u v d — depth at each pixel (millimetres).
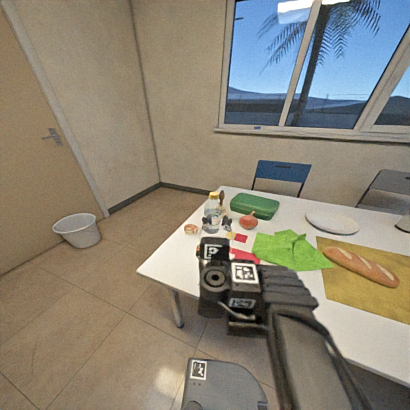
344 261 536
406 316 423
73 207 1559
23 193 1213
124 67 1595
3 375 784
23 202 1228
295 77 1371
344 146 1495
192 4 1330
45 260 1369
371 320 417
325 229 707
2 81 982
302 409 125
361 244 652
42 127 1199
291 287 206
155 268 543
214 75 1550
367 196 1659
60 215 1479
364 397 129
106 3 1318
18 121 1086
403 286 495
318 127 1527
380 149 1415
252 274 220
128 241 1574
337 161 1582
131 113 1810
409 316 423
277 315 177
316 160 1643
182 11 1376
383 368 340
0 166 1074
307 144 1593
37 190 1281
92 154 1568
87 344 890
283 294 196
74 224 1547
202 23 1373
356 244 652
